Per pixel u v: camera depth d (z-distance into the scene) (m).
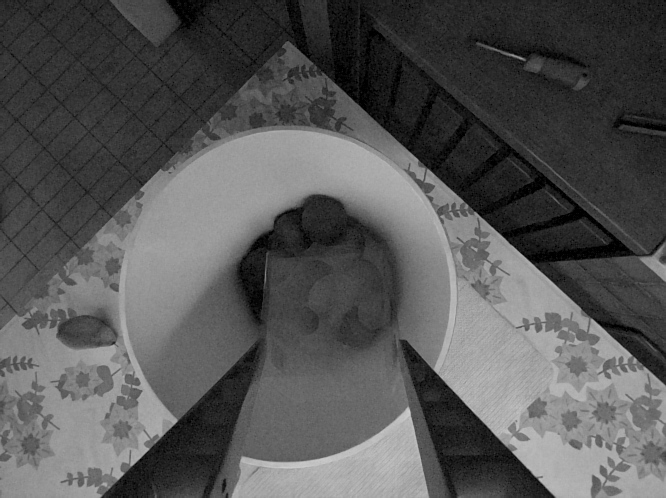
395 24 0.593
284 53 0.692
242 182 0.405
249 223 0.527
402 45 0.598
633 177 0.554
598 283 0.740
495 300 0.636
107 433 0.655
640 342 0.780
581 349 0.622
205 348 0.416
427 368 0.164
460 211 0.651
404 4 0.595
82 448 0.656
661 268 0.548
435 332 0.319
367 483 0.621
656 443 0.605
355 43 0.653
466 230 0.648
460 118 0.690
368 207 0.489
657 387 0.611
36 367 0.672
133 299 0.320
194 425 0.129
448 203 0.654
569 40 0.576
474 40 0.575
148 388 0.301
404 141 0.980
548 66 0.548
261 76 0.691
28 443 0.662
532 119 0.569
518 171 0.683
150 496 0.119
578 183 0.558
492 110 0.574
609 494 0.603
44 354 0.673
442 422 0.144
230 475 0.123
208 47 1.572
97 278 0.679
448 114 0.710
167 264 0.371
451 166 0.883
